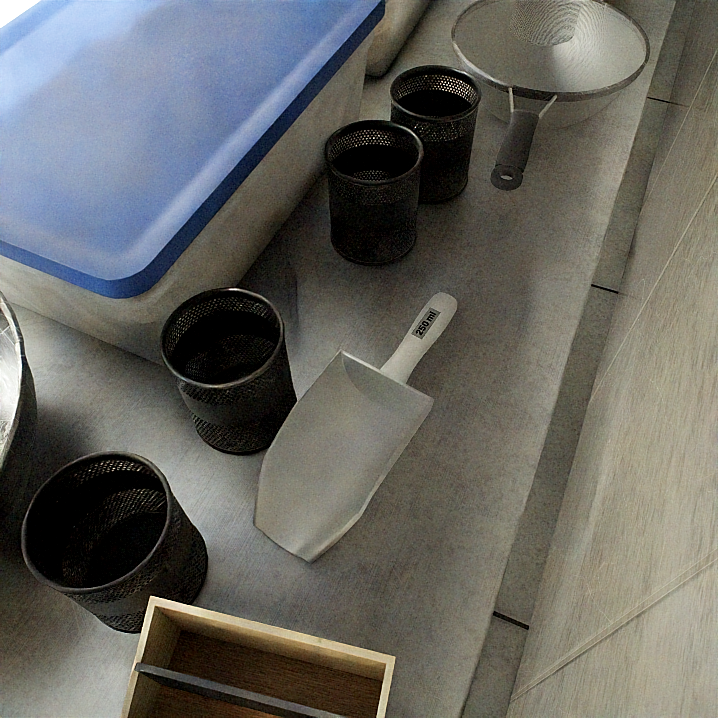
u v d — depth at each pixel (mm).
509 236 625
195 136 498
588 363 781
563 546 576
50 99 527
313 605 433
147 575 361
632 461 421
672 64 1137
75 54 565
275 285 593
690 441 312
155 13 602
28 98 528
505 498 474
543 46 813
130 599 369
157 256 422
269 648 397
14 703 401
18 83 541
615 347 688
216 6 608
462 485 480
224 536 460
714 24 811
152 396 527
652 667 258
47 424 513
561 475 699
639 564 325
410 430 448
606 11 718
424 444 500
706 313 365
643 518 347
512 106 607
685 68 989
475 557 450
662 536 304
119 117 513
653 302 550
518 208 647
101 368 543
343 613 429
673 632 249
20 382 399
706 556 243
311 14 598
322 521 461
